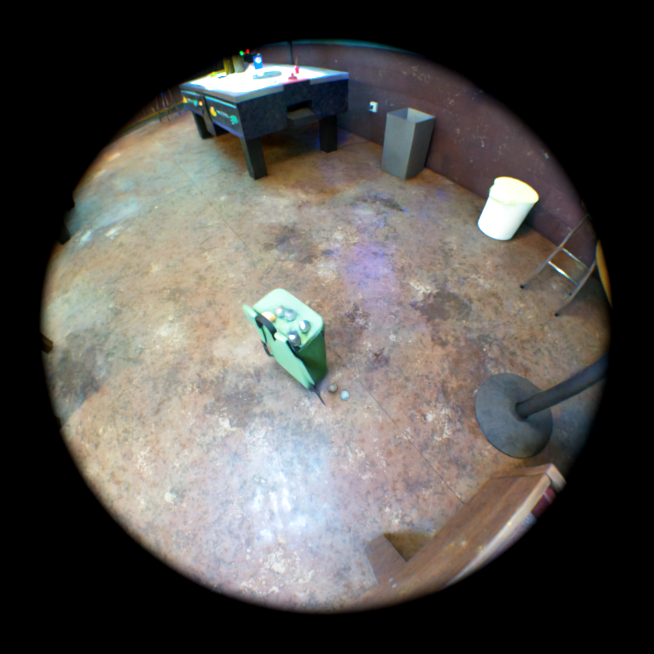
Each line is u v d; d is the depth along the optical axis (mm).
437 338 1426
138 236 2070
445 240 1862
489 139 1810
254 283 1699
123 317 1597
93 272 1865
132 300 1673
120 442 1168
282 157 2697
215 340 1475
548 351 1347
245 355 1415
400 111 2094
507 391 1217
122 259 1919
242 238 1956
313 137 2980
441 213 2045
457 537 416
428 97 1992
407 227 1953
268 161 2660
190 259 1859
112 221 2253
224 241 1948
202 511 1012
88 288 1770
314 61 2699
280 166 2578
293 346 892
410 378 1309
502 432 1120
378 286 1644
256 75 2100
